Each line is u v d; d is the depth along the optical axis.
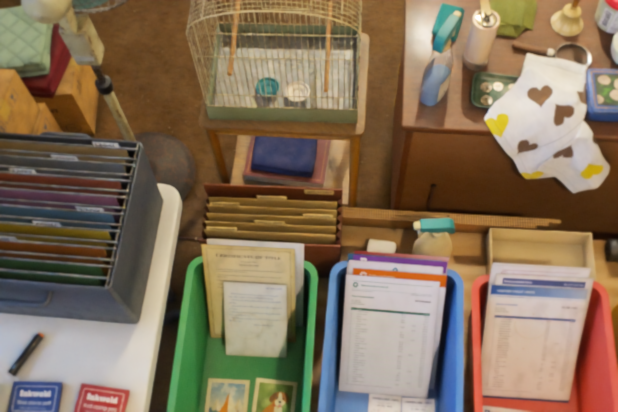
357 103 1.914
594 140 1.844
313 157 2.417
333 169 2.468
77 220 1.586
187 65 2.930
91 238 1.566
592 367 1.708
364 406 1.795
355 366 1.792
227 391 1.821
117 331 1.707
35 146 1.635
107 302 1.559
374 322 1.755
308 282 1.788
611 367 1.615
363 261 1.716
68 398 1.644
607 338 1.642
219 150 2.150
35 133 2.463
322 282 1.942
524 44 1.947
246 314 1.803
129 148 1.603
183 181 2.671
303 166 2.403
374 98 2.835
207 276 1.766
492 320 1.720
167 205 1.842
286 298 1.775
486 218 1.917
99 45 2.058
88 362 1.678
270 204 1.827
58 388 1.639
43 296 1.564
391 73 2.882
